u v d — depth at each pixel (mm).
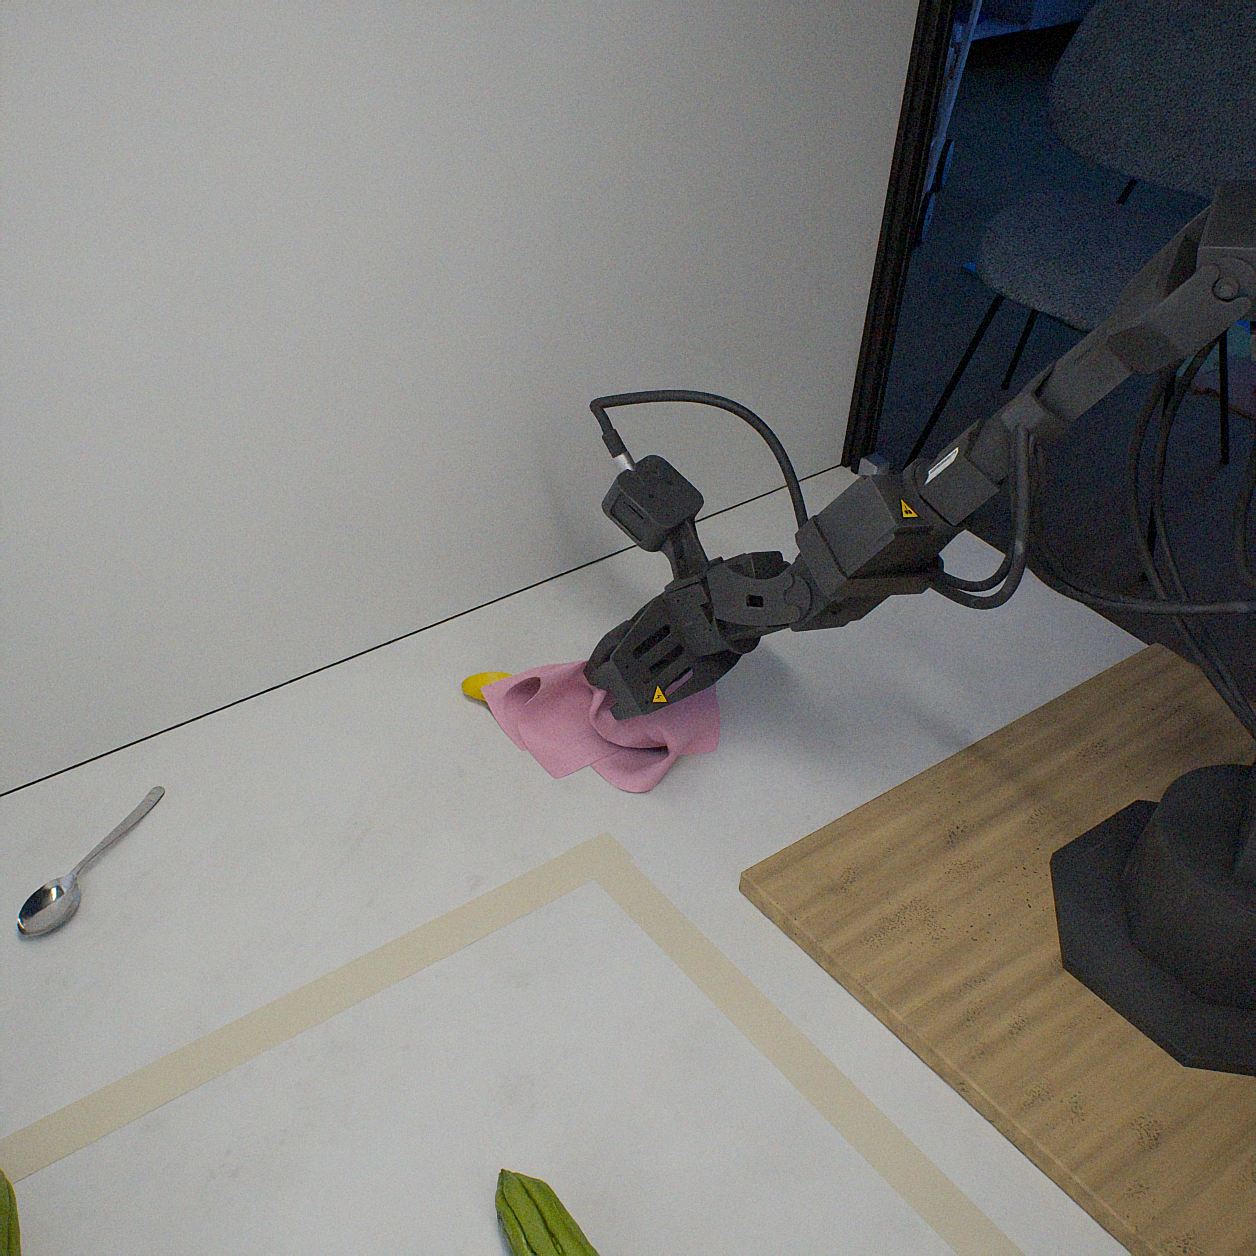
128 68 810
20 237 820
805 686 1135
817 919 936
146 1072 842
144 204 854
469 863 977
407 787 1027
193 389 933
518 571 1192
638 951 930
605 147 1032
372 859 975
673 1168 816
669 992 907
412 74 915
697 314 1169
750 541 1277
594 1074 859
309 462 1014
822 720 1106
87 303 863
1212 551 2717
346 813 1005
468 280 1019
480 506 1131
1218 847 888
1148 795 1041
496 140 976
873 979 903
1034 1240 797
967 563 1272
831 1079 866
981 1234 797
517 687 1077
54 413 884
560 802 1025
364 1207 788
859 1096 859
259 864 965
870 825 1002
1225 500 2853
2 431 870
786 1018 897
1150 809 1017
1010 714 1124
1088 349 773
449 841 991
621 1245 780
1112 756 1070
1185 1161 820
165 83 826
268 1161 805
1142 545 908
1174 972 904
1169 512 2809
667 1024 889
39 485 902
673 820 1018
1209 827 900
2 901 929
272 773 1029
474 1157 814
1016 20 4657
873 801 1020
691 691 981
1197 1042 870
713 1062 870
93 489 925
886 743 1091
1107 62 2723
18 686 964
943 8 1134
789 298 1224
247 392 957
